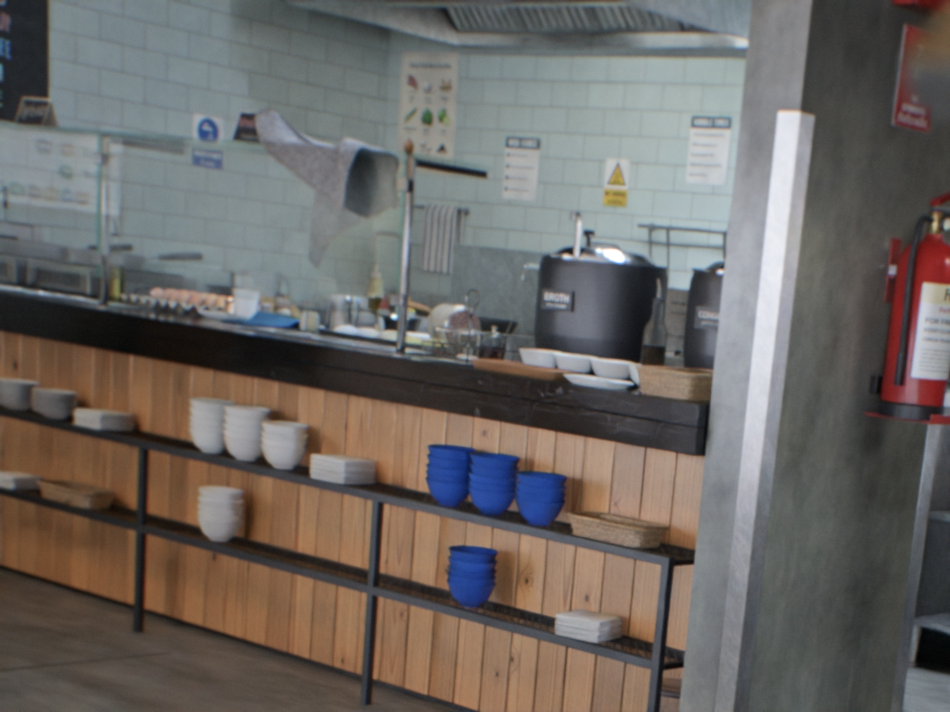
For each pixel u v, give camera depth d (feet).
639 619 14.261
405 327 14.866
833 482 13.478
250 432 16.323
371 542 15.276
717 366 12.845
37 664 15.811
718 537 13.009
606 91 24.336
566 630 14.064
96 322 17.141
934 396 13.274
